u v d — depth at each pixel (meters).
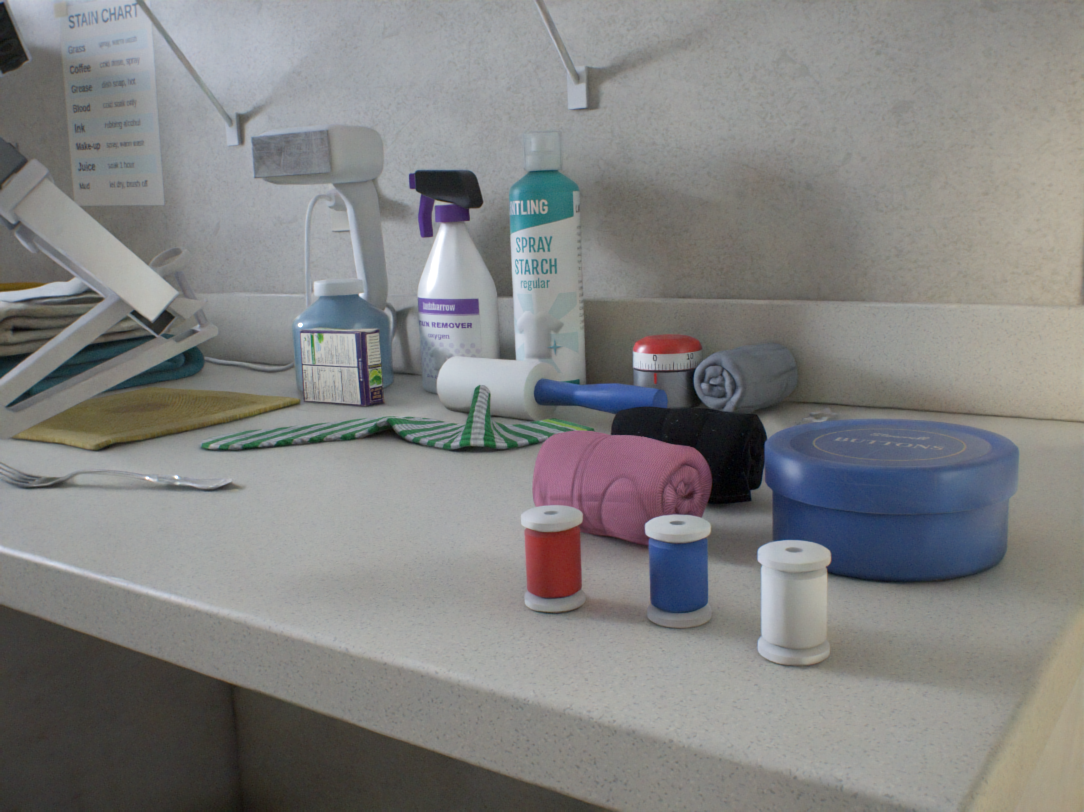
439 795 1.344
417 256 1.219
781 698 0.393
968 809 0.318
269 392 1.146
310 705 0.479
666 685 0.408
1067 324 0.826
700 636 0.453
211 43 1.358
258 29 1.305
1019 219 0.851
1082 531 0.569
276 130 1.077
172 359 1.268
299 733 1.486
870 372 0.922
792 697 0.393
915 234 0.899
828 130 0.927
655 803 0.378
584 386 0.897
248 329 1.378
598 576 0.532
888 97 0.893
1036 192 0.840
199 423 0.956
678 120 1.007
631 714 0.386
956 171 0.872
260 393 1.142
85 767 1.368
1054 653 0.424
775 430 0.853
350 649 0.459
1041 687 0.400
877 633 0.448
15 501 0.725
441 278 1.061
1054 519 0.592
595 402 0.884
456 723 0.428
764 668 0.419
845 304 0.926
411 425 0.888
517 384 0.918
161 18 1.406
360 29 1.212
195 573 0.561
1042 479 0.675
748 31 0.953
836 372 0.940
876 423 0.599
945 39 0.860
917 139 0.886
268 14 1.292
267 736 1.529
